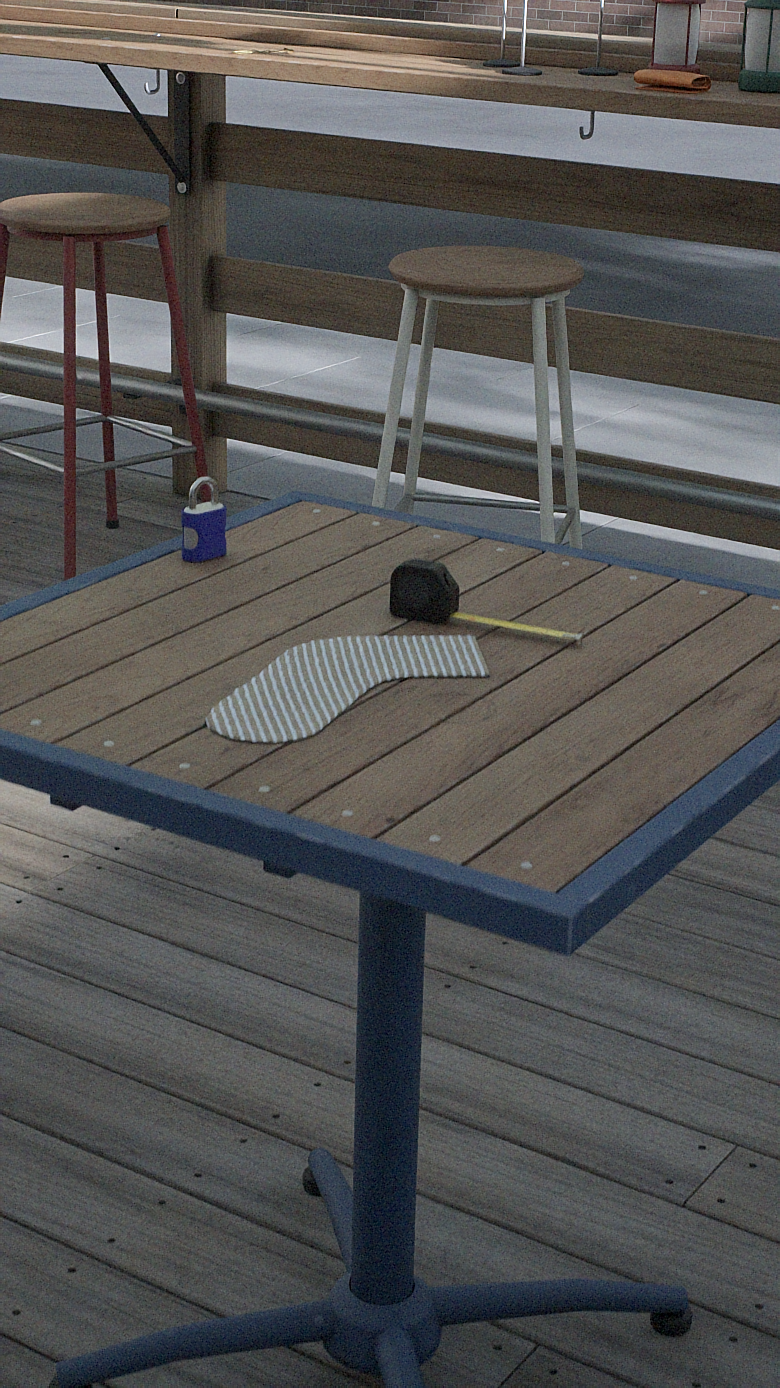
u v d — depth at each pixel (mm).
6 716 1679
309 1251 2270
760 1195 2385
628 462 4247
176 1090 2555
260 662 1803
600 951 2903
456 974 2837
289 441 4694
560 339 3801
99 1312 2168
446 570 1898
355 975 2825
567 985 2814
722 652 1853
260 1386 2070
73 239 3993
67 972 2816
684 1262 2268
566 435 3881
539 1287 2112
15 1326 2144
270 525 2164
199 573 2017
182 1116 2503
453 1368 2101
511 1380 2087
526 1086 2583
